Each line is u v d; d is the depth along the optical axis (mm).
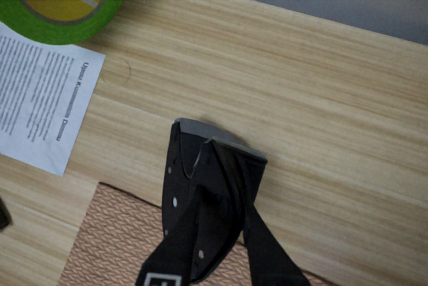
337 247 189
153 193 206
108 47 219
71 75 220
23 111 223
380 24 206
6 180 221
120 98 215
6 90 226
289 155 197
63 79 221
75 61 221
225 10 210
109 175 211
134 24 218
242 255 192
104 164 213
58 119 219
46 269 212
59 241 212
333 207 191
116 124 214
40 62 224
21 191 219
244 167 158
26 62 226
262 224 112
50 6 190
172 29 214
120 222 203
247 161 162
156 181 207
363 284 185
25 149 220
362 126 192
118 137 213
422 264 182
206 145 142
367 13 200
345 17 212
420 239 183
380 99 192
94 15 202
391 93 192
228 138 188
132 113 213
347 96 195
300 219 193
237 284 191
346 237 188
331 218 190
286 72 201
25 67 226
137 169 209
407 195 186
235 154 158
